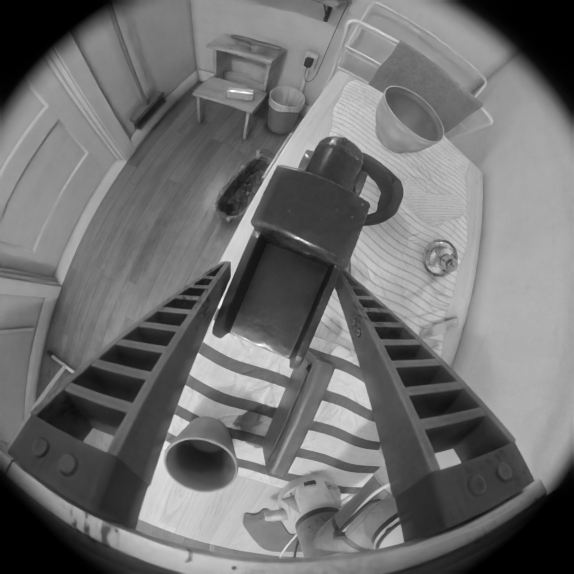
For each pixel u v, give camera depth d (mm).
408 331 74
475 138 604
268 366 380
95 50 436
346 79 464
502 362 327
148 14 487
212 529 329
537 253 312
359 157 115
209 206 1219
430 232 460
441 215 467
